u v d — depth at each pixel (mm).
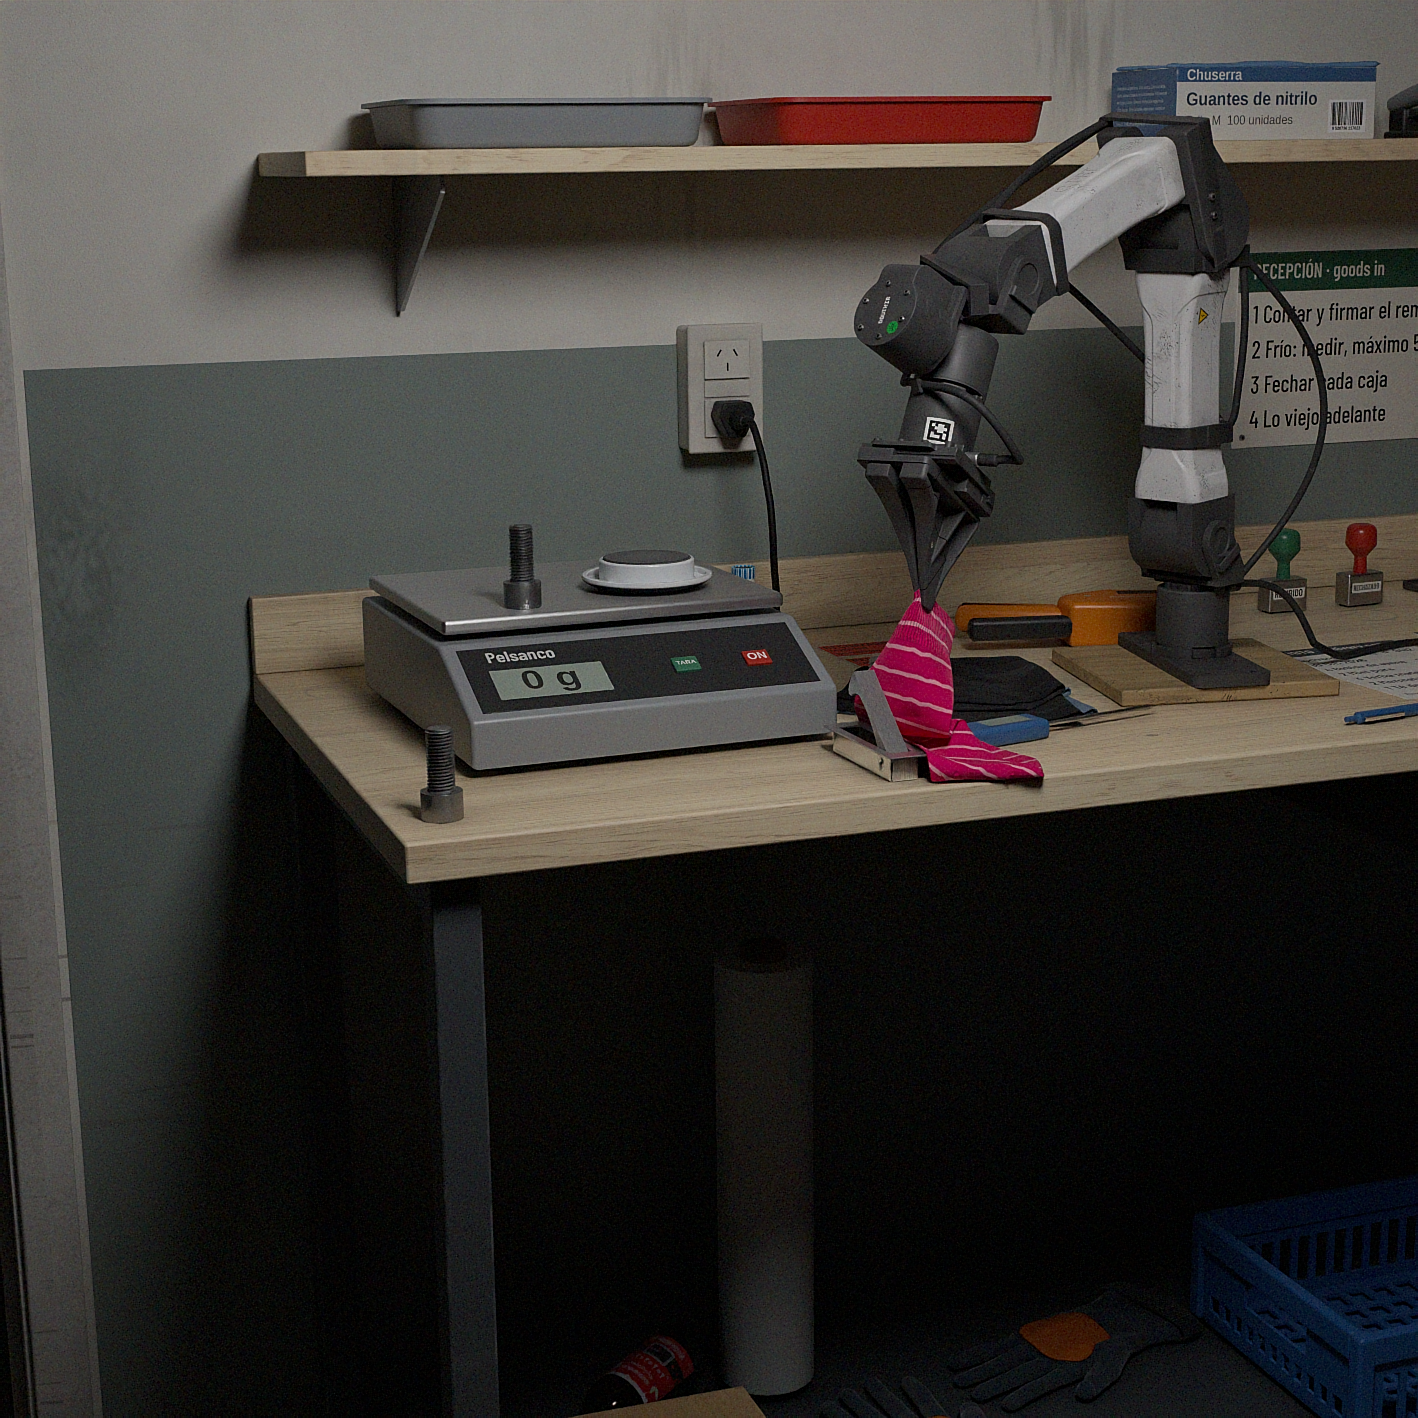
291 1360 2363
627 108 2012
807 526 2367
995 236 1877
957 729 1867
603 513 2293
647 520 2310
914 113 2100
